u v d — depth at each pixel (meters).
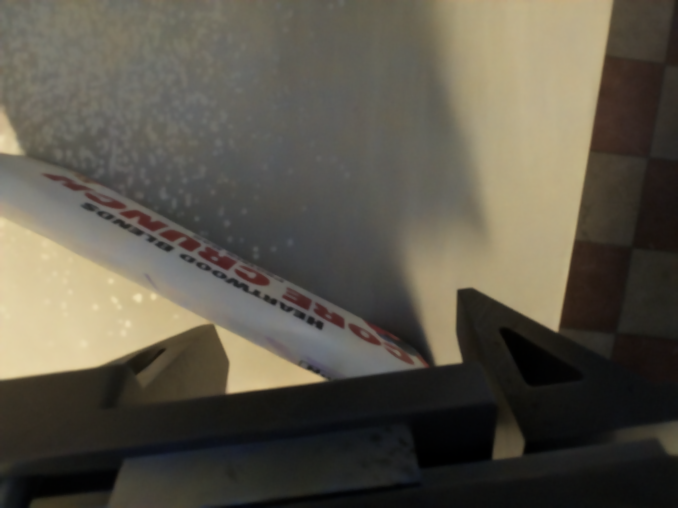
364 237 0.141
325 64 0.135
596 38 0.134
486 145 0.138
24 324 0.145
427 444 0.063
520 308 0.144
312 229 0.141
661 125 0.961
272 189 0.140
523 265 0.142
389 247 0.142
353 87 0.136
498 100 0.136
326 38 0.134
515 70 0.135
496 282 0.143
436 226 0.141
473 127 0.137
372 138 0.138
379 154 0.138
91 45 0.134
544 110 0.136
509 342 0.104
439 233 0.141
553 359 0.094
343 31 0.134
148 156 0.138
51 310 0.145
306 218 0.141
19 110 0.137
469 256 0.142
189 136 0.138
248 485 0.056
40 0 0.134
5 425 0.066
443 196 0.140
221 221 0.141
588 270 0.998
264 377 0.147
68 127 0.138
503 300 0.143
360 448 0.058
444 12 0.133
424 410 0.058
